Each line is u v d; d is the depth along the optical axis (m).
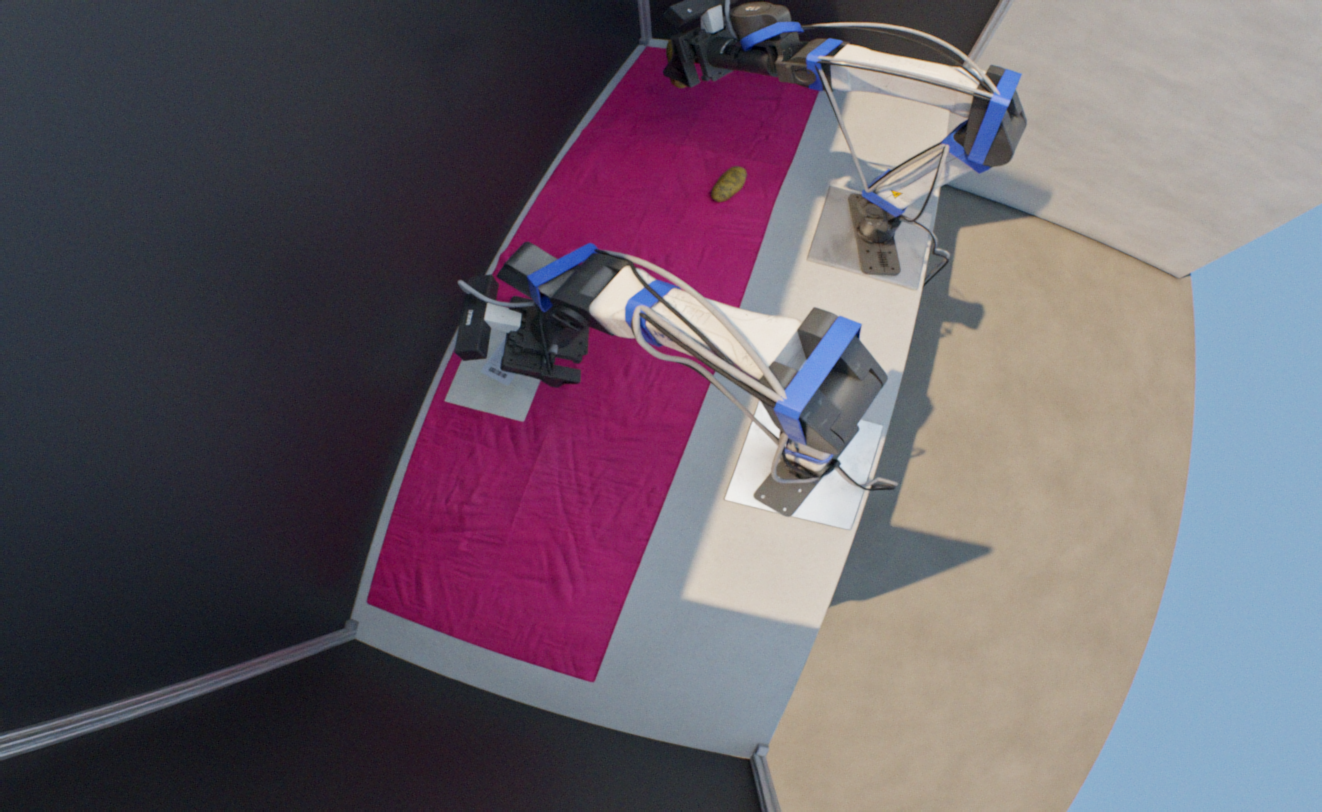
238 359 0.432
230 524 0.470
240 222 0.368
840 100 0.988
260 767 0.341
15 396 0.195
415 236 0.654
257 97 0.310
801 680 1.504
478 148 0.693
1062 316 1.754
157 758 0.265
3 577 0.185
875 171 0.947
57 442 0.241
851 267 0.888
